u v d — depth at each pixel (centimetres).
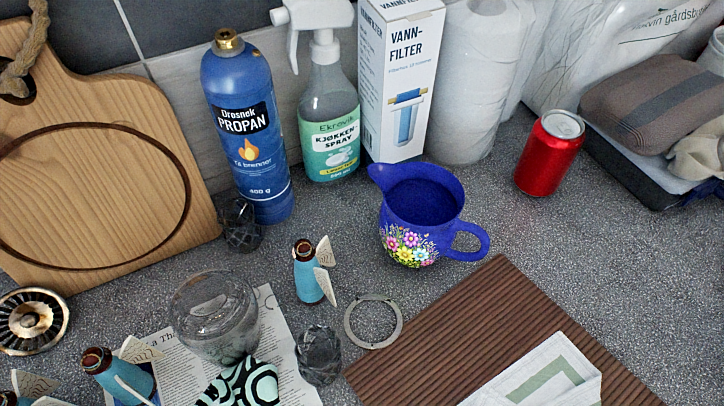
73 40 43.3
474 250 61.1
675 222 63.8
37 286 52.9
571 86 68.4
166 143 50.3
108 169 49.1
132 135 48.4
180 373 51.3
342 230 63.1
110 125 46.8
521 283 57.7
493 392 49.6
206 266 59.7
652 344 53.4
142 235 56.1
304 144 61.1
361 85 59.8
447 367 51.4
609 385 50.3
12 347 53.3
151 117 47.8
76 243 52.6
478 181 68.4
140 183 51.8
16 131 42.8
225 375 50.4
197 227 59.2
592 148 70.2
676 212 64.9
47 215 49.1
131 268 58.3
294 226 63.5
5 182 45.1
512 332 53.9
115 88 44.5
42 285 53.9
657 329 54.5
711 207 65.4
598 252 60.9
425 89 56.7
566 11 65.1
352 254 60.7
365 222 63.9
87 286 56.9
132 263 58.0
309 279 51.6
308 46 56.1
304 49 56.1
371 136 63.1
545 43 69.8
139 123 47.6
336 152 62.3
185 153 52.1
